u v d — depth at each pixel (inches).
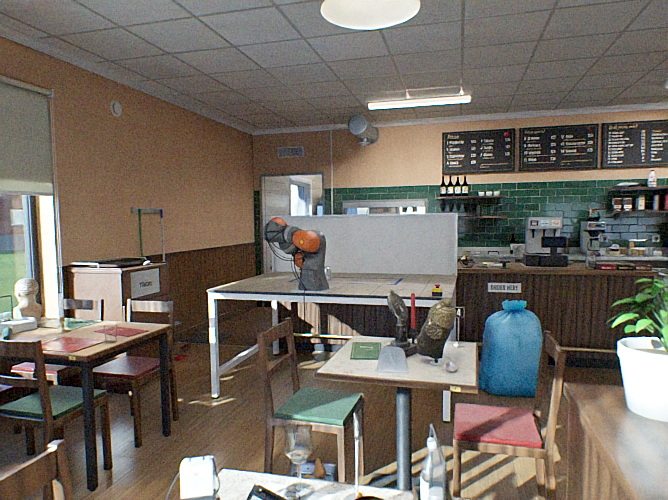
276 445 118.32
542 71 184.40
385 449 115.50
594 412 37.64
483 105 239.77
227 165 267.24
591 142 248.51
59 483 47.85
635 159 243.86
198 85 197.03
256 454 113.93
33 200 152.83
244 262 288.75
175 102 216.67
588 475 37.34
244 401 147.18
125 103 185.37
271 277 175.69
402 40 150.01
